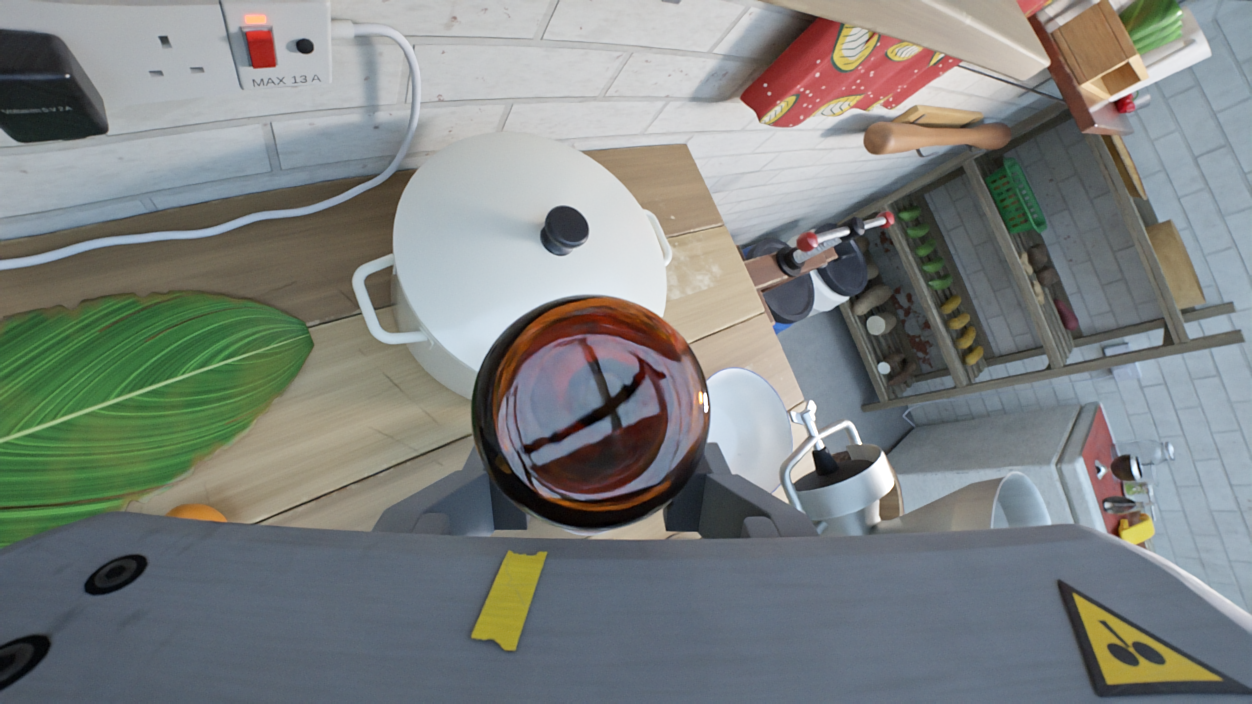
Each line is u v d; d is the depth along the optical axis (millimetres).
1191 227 1321
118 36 197
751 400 594
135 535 65
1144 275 1461
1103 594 58
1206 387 1404
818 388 2065
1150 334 1495
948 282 1860
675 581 64
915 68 575
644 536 508
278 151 370
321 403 390
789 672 51
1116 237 1495
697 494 107
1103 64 570
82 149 270
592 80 467
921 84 648
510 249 361
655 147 666
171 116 285
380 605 58
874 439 2184
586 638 55
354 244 434
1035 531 73
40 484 273
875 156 1256
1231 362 1336
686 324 610
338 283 419
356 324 419
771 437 585
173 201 360
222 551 64
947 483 1719
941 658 51
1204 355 1386
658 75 503
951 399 2160
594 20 383
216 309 362
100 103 211
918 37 181
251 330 373
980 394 2080
